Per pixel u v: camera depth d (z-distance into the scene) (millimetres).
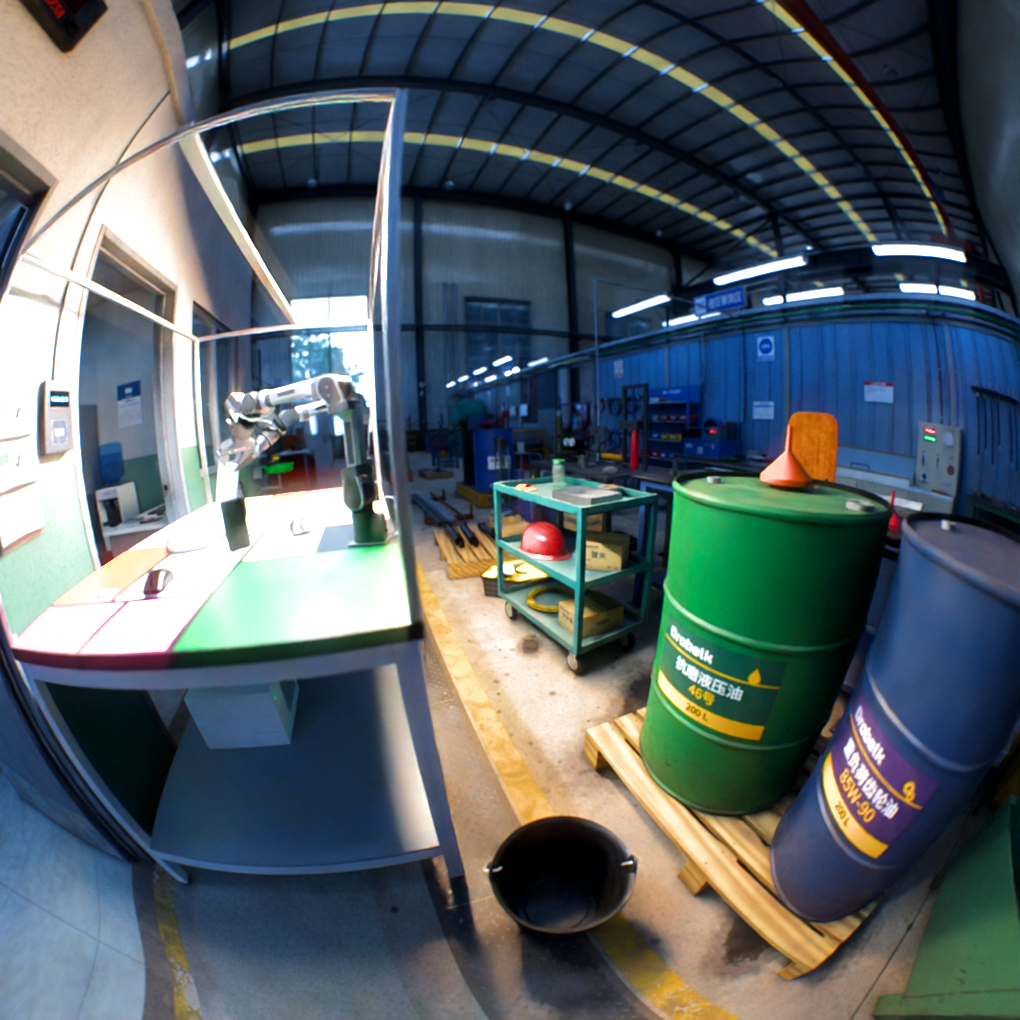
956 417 1727
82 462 2100
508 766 1209
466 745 1313
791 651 632
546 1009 332
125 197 568
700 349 4691
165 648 436
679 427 5319
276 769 887
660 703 947
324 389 838
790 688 651
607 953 507
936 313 1637
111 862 316
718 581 733
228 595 636
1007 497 1176
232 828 642
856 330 2603
